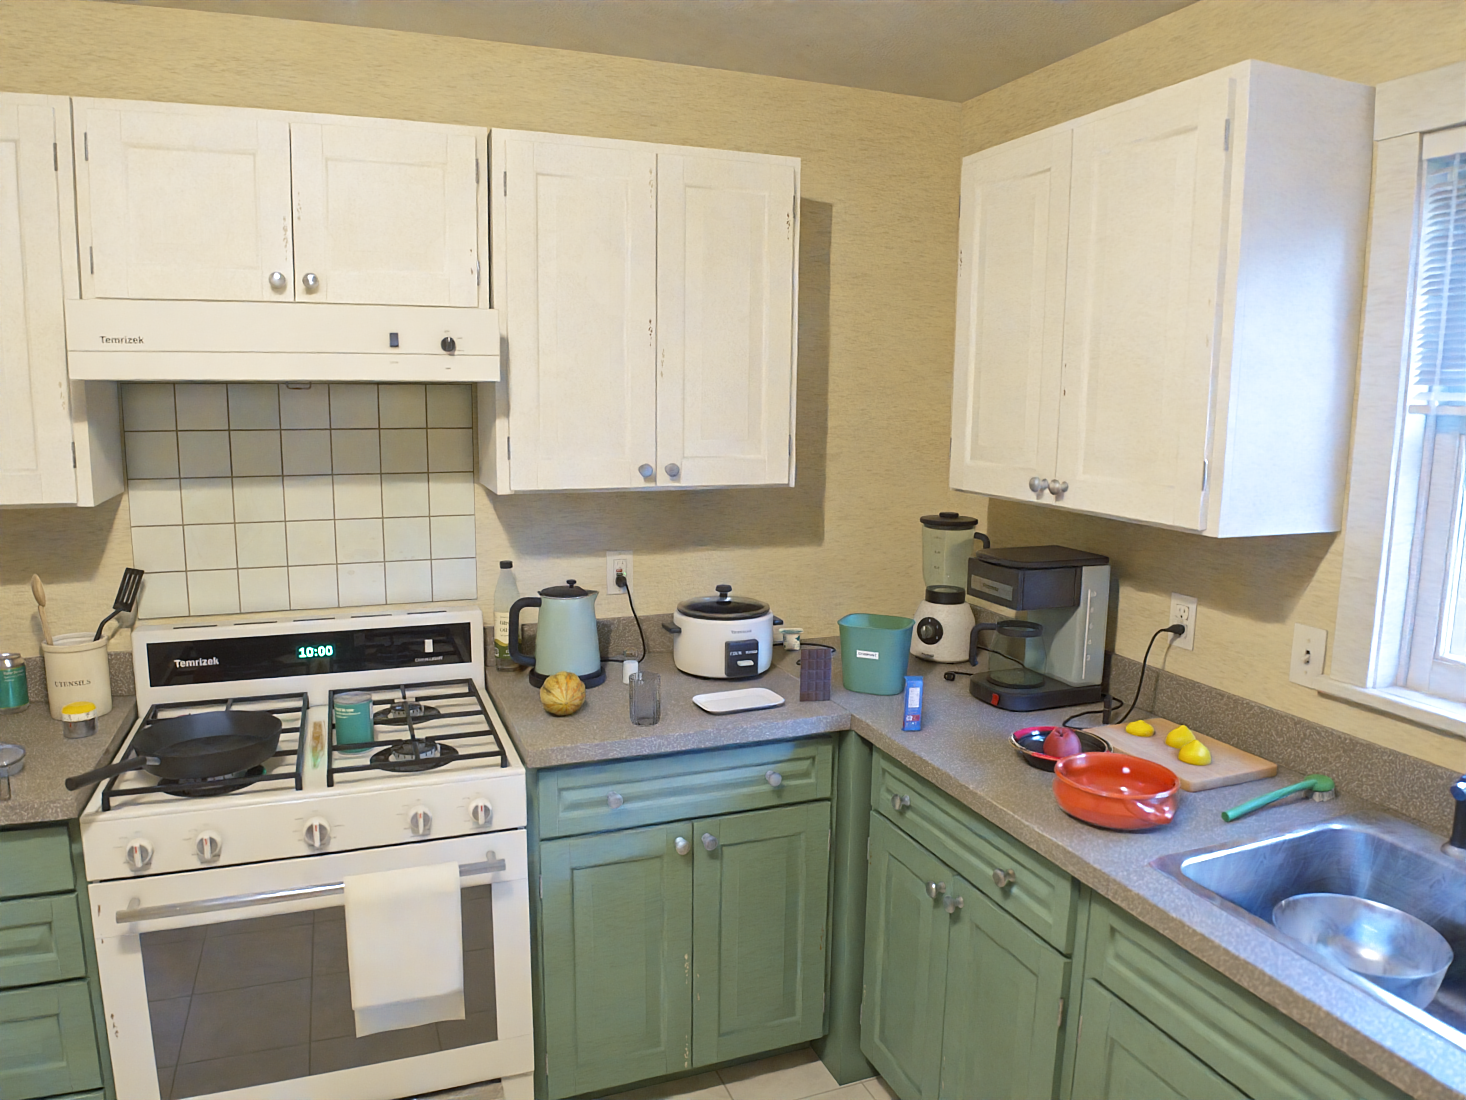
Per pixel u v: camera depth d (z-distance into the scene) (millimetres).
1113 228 1808
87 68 2015
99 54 2019
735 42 2303
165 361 1764
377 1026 1844
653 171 2162
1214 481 1646
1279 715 1868
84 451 1865
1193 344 1649
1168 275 1692
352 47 2195
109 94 2038
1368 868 1577
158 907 1648
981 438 2222
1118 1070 1490
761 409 2344
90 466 1872
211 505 2226
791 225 2294
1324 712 1800
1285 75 1557
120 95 2045
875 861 2176
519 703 2210
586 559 2568
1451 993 1439
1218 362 1621
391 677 2339
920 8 2071
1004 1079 1759
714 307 2259
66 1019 1721
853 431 2790
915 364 2830
